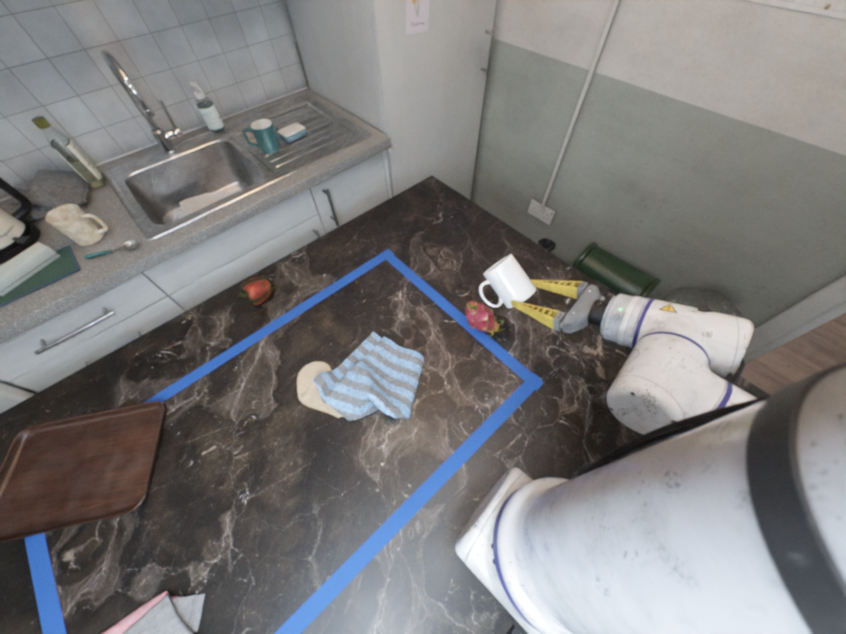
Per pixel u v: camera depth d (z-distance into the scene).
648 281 1.314
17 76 0.949
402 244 1.132
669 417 0.432
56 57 0.976
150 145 1.248
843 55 0.783
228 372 0.875
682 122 1.076
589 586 0.205
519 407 0.813
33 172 1.086
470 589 0.622
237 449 0.766
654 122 1.131
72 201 1.032
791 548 0.094
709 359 0.491
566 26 1.156
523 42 1.291
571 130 1.341
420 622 0.597
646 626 0.160
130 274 0.926
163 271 1.023
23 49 0.929
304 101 1.432
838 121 0.845
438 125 1.454
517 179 1.698
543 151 1.499
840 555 0.084
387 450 0.761
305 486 0.722
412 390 0.818
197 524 0.685
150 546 0.665
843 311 1.051
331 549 0.659
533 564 0.298
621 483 0.193
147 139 1.233
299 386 0.847
